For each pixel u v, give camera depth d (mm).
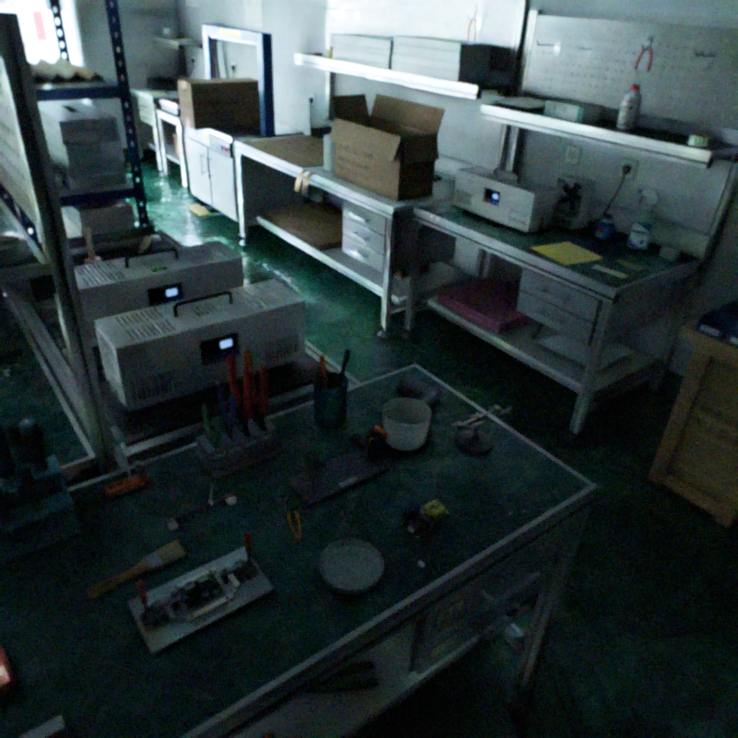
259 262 4409
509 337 3110
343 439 1401
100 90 2406
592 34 2820
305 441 1389
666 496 2467
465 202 3077
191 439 1448
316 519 1184
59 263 1146
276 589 1042
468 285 3505
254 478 1277
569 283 2507
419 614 1069
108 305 1717
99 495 1215
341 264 3909
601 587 2066
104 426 1353
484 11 3260
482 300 3337
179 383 1532
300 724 1392
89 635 954
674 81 2590
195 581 1019
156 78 6369
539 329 3191
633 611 1989
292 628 979
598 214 3010
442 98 3740
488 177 2940
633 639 1901
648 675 1800
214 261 1858
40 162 1065
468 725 1654
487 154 3579
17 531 1121
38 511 1073
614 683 1774
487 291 3444
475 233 2853
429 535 1161
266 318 1603
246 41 4384
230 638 960
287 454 1347
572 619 1954
